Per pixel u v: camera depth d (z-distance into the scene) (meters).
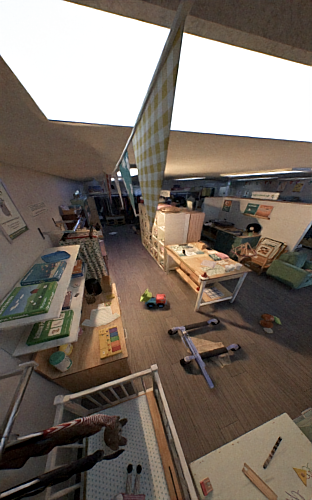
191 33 0.136
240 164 1.336
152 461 0.899
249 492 0.739
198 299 2.123
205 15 0.124
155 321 2.159
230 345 1.705
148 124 0.147
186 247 2.703
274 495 0.727
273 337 1.912
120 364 1.169
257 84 0.211
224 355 1.708
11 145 0.619
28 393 0.794
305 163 1.329
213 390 1.429
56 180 2.358
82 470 0.486
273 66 0.179
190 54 0.161
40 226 1.408
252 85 0.213
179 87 0.216
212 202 4.337
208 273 1.954
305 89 0.224
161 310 2.346
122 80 0.200
